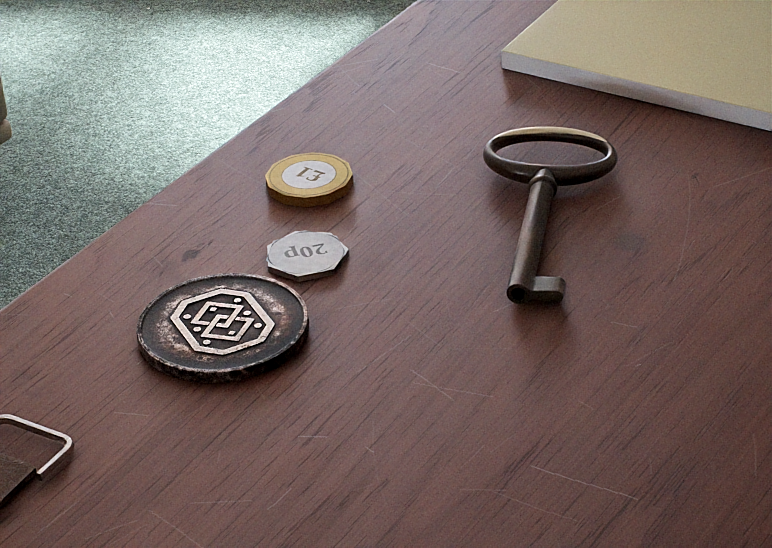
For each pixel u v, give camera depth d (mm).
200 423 453
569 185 526
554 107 564
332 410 454
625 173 533
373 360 469
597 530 416
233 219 524
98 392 464
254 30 2513
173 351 471
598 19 595
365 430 448
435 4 621
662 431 442
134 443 448
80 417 457
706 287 487
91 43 2505
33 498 434
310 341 477
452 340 474
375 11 2540
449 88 576
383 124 561
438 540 416
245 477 436
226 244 514
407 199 528
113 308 492
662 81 561
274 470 438
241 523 424
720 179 528
